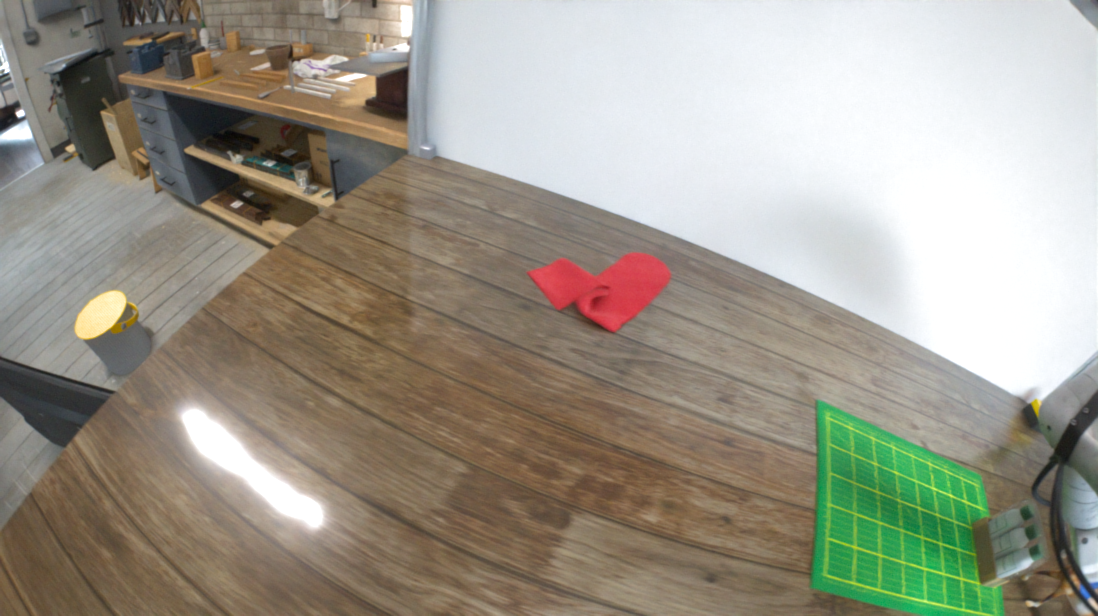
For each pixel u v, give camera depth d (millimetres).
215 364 403
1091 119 309
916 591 335
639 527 386
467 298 575
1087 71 274
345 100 1128
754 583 350
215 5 1530
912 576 351
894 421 553
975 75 398
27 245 1282
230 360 413
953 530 401
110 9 1737
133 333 1089
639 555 364
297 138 1707
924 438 535
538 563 343
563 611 313
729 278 742
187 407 353
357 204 687
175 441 322
